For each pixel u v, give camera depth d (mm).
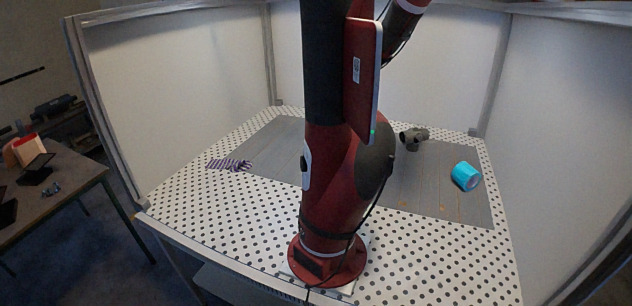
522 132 716
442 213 771
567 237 387
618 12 259
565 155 453
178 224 762
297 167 1024
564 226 407
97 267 1391
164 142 931
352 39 318
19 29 1739
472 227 709
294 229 750
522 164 682
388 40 713
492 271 569
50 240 1532
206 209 825
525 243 557
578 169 396
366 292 565
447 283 561
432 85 1202
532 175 603
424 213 778
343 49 357
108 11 576
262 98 1530
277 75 1531
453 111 1220
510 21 873
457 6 971
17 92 1875
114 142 696
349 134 446
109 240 1606
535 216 541
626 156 267
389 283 581
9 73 1755
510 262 582
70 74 2423
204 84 1073
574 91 436
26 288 1142
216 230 745
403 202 828
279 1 1247
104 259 1455
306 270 600
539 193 545
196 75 1017
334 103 394
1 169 1074
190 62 970
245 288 1137
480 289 532
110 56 653
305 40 359
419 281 577
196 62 1000
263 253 675
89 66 571
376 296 553
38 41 1965
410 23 628
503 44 940
